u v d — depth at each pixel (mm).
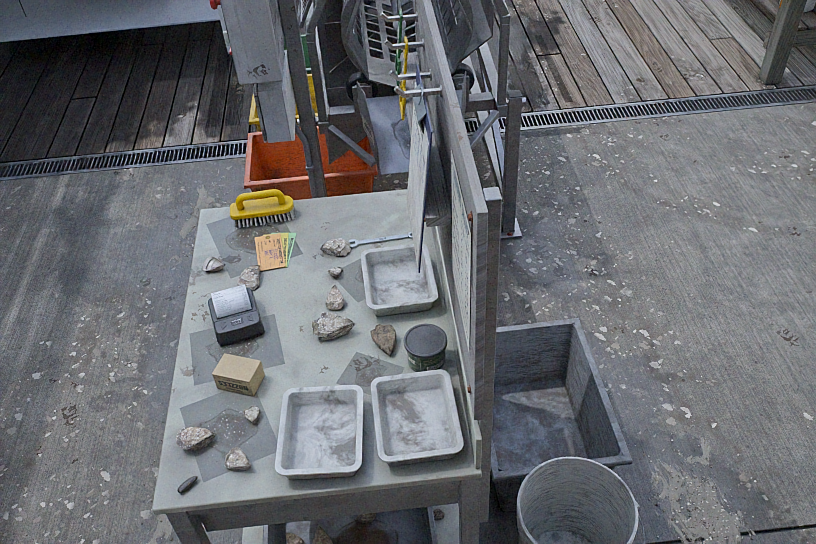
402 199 2105
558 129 3840
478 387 1308
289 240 2002
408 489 1522
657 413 2587
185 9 4535
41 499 2464
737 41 4404
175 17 4463
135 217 3495
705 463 2440
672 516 2316
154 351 2900
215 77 4391
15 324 3039
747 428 2527
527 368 2652
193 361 1719
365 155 2761
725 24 4551
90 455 2576
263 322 1796
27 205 3600
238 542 2324
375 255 1894
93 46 4761
